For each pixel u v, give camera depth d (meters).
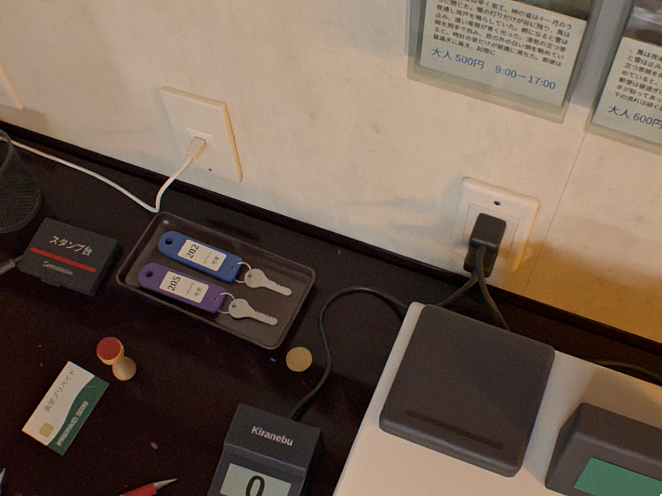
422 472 0.509
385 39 0.532
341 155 0.677
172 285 0.776
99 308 0.777
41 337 0.762
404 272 0.787
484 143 0.584
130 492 0.665
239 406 0.661
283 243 0.810
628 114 0.453
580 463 0.471
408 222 0.727
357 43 0.547
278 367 0.737
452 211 0.681
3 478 0.679
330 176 0.714
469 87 0.538
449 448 0.497
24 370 0.743
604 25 0.442
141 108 0.748
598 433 0.457
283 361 0.740
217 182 0.815
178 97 0.688
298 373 0.733
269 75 0.621
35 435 0.706
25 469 0.689
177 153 0.796
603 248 0.633
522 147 0.569
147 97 0.725
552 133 0.542
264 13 0.559
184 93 0.688
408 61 0.541
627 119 0.457
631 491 0.467
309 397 0.708
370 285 0.780
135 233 0.824
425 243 0.747
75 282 0.779
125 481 0.682
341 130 0.646
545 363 0.522
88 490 0.678
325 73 0.590
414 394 0.515
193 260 0.791
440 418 0.505
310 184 0.741
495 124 0.560
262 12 0.558
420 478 0.508
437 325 0.541
